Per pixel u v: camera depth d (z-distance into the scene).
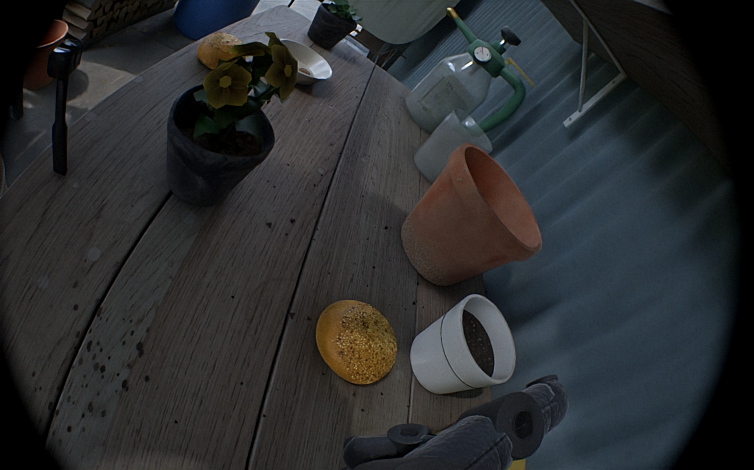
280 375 0.243
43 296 0.148
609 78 0.461
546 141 0.544
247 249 0.285
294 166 0.377
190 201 0.260
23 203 0.157
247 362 0.232
